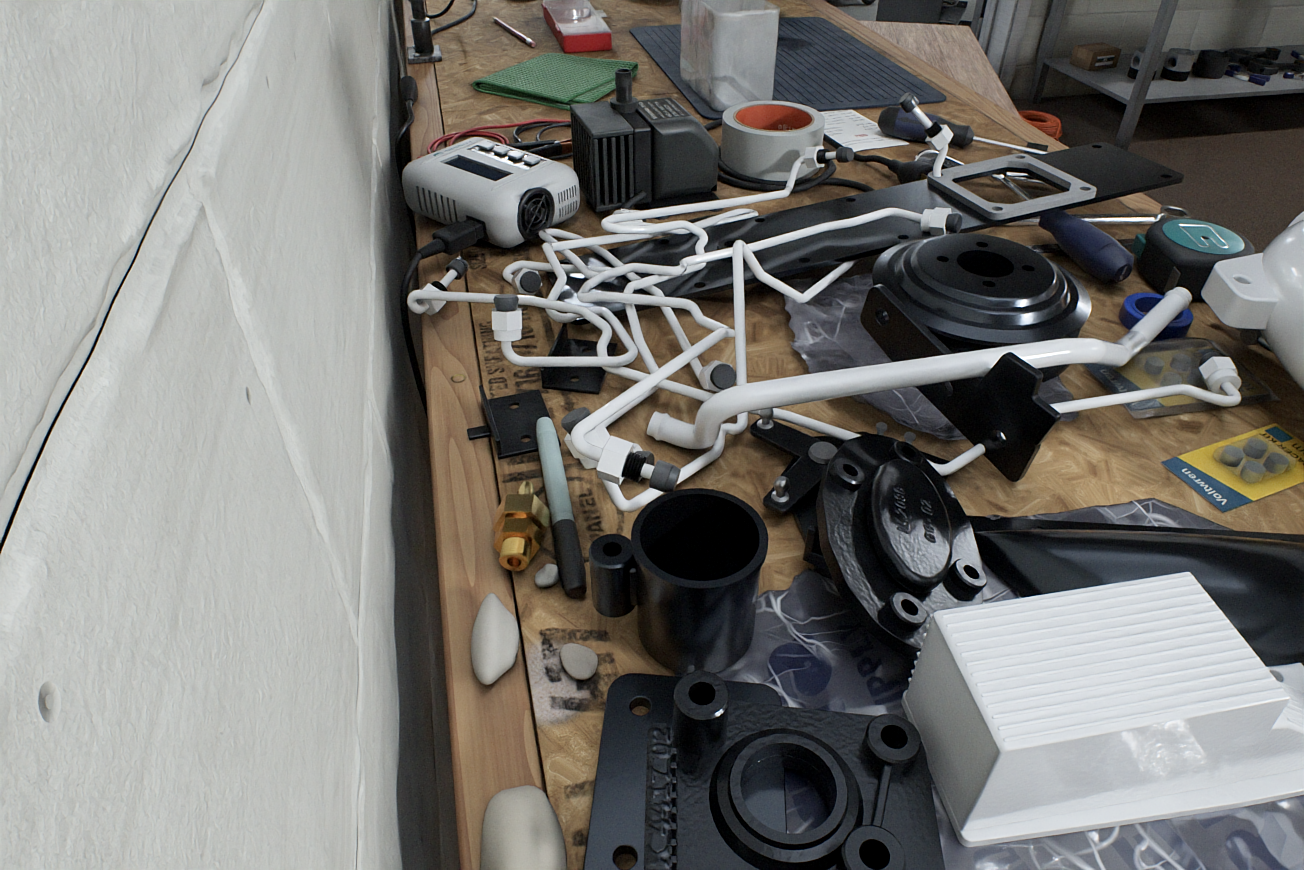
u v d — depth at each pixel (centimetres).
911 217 69.1
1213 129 352.9
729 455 52.9
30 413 12.0
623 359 55.9
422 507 68.4
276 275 28.9
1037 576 43.3
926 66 116.1
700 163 78.1
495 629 40.6
